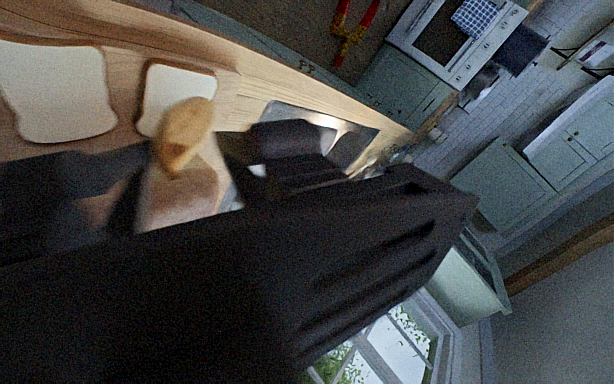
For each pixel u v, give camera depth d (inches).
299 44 54.14
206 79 10.63
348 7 50.01
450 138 84.33
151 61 8.37
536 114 63.41
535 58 47.26
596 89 42.67
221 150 4.22
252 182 3.94
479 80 57.99
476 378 37.77
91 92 7.40
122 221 2.94
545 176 57.79
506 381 34.89
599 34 44.34
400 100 74.86
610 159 45.54
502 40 50.02
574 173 52.08
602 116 45.60
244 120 16.57
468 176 73.63
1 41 4.61
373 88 79.69
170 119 3.68
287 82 16.29
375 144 45.60
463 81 59.36
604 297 31.73
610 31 47.60
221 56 11.42
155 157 3.50
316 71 45.50
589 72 51.13
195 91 10.75
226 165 4.17
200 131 3.96
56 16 5.57
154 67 8.50
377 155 54.62
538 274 50.10
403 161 91.05
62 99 6.73
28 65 5.25
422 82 69.02
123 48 7.45
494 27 50.39
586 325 30.64
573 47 52.29
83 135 8.35
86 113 7.82
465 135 80.57
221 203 23.77
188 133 3.73
